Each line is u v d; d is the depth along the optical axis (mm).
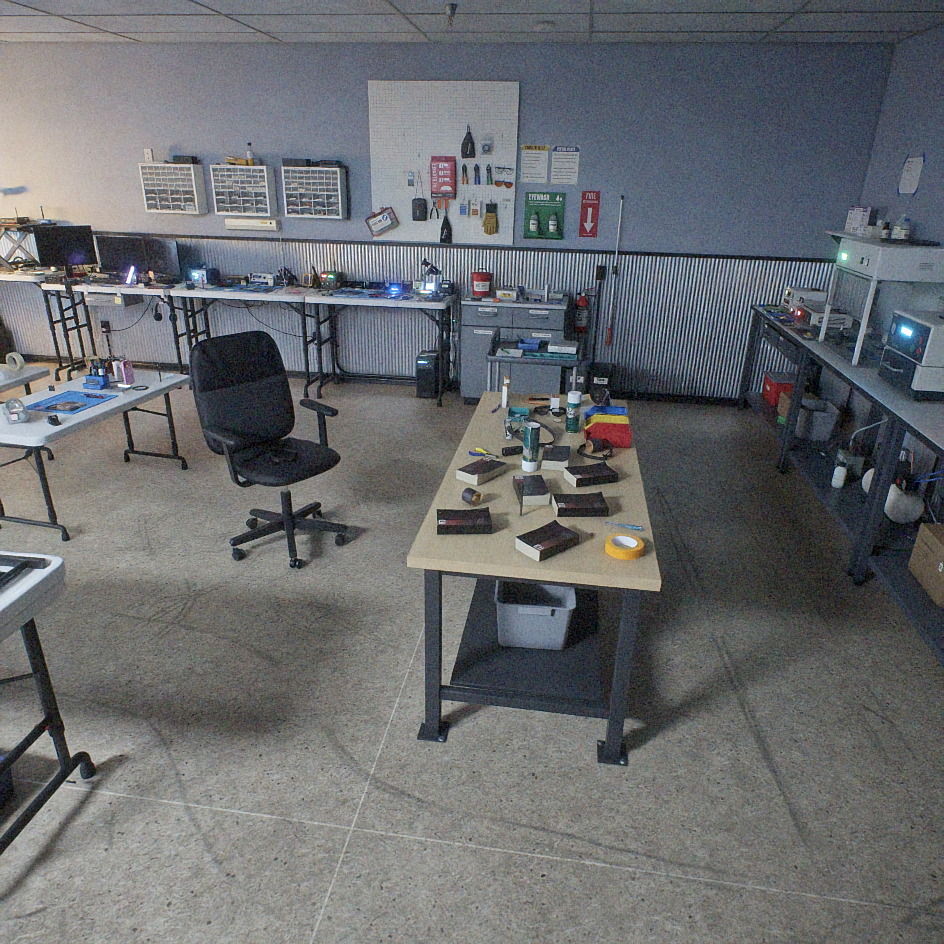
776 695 2695
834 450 4385
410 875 1968
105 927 1814
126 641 2909
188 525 3867
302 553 3613
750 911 1894
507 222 5841
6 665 2753
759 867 2016
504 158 5653
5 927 1808
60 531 3770
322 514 4029
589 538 2245
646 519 2380
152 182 6009
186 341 6684
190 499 4171
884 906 1916
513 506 2450
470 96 5514
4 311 6836
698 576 3493
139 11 4608
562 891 1935
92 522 3874
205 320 6381
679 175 5536
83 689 2637
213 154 5990
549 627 2525
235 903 1881
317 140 5825
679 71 5262
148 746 2385
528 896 1919
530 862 2014
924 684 2775
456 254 6001
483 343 5714
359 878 1956
